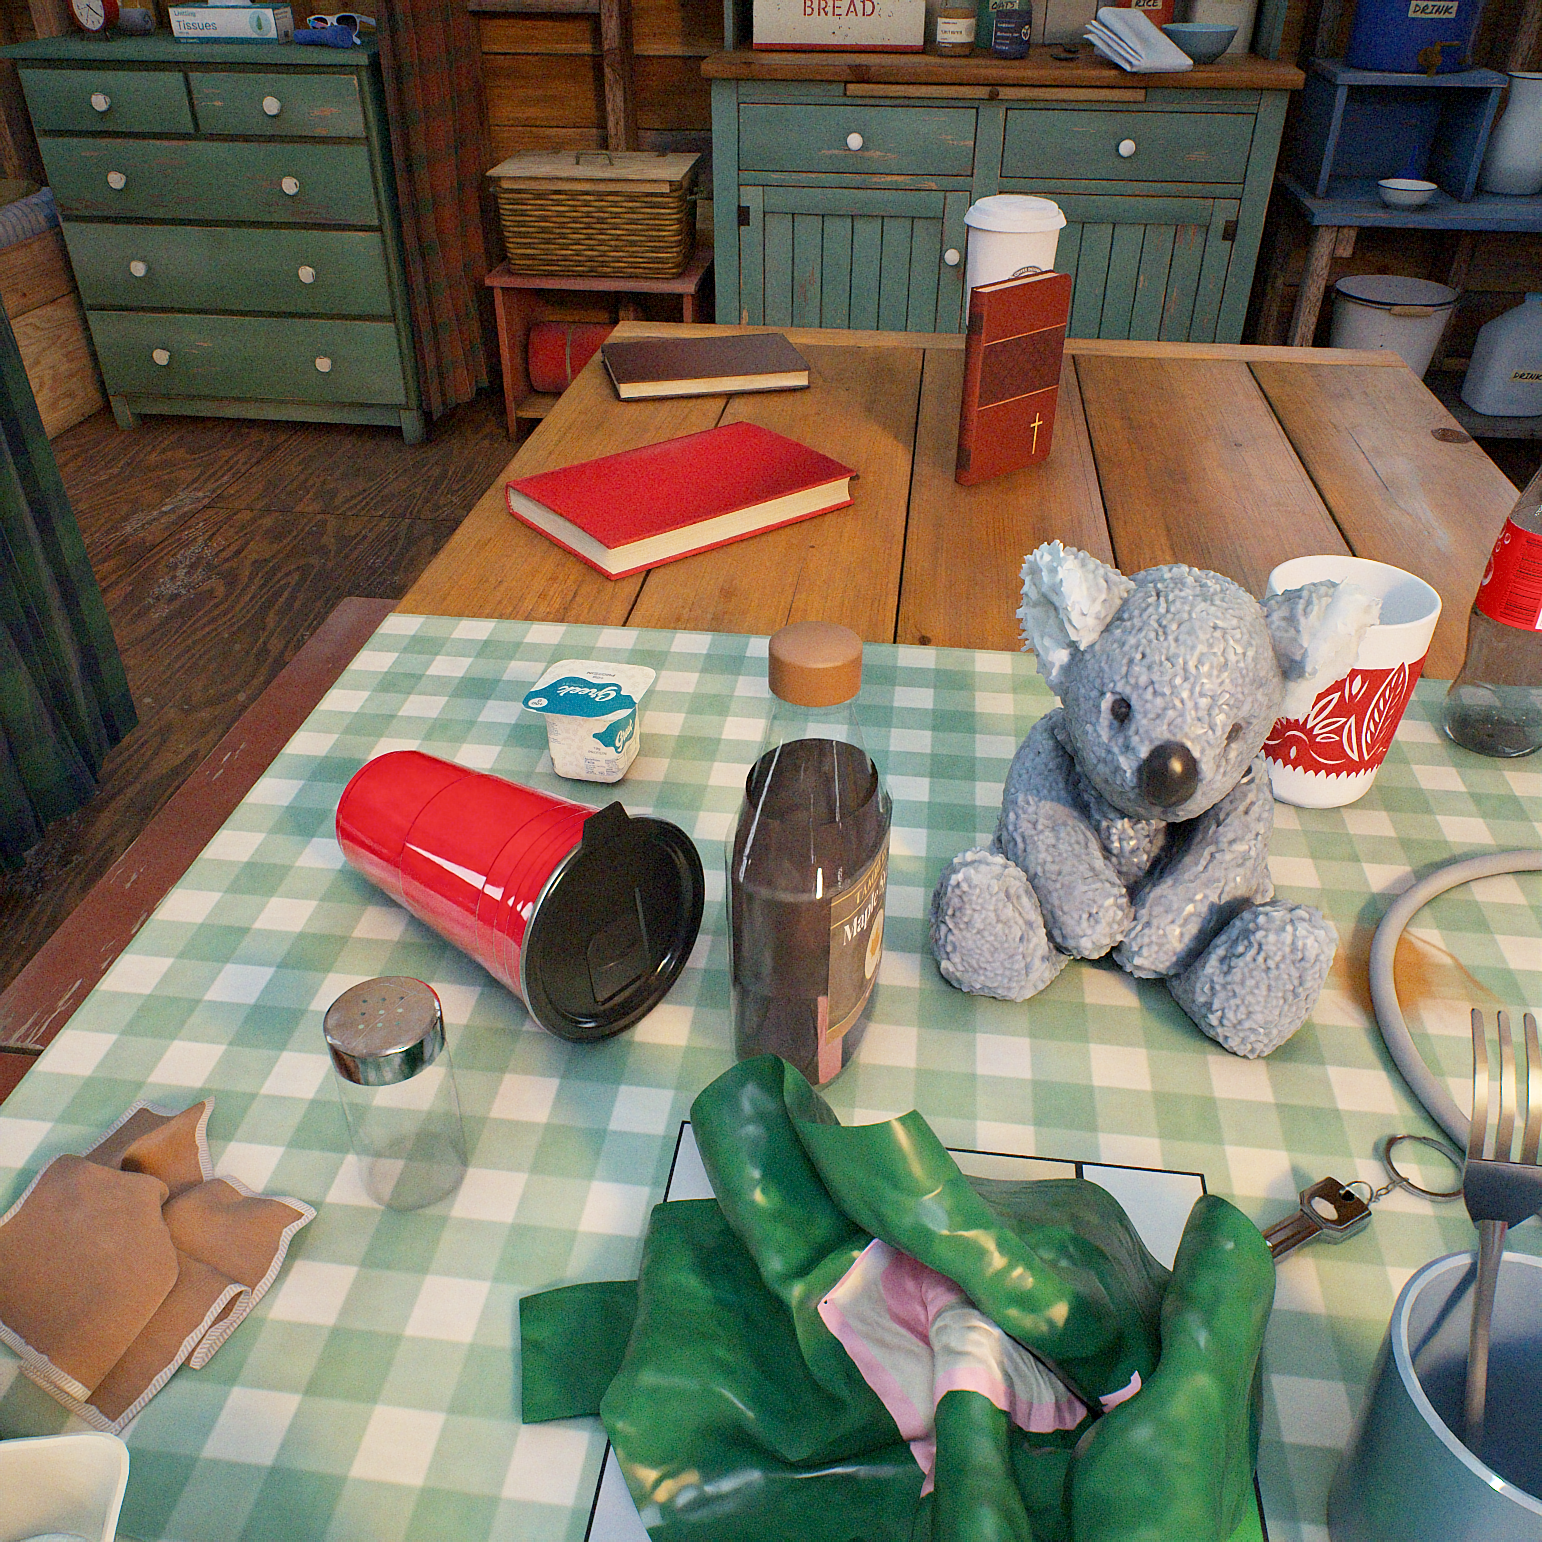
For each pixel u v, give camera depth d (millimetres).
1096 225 2787
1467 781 756
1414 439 1216
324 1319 473
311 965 626
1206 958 574
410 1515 417
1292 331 2914
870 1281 450
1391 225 2729
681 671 858
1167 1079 568
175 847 1196
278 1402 448
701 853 698
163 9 3099
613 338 1473
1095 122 2674
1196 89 2621
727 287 2948
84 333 3406
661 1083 566
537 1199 516
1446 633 905
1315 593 541
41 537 1784
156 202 3023
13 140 3444
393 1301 479
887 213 2820
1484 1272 382
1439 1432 342
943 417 1262
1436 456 1180
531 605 937
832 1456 406
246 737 1348
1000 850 661
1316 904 665
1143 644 541
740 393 1320
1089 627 554
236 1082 566
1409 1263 494
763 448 1108
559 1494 422
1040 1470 378
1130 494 1108
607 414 1267
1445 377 3249
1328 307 3394
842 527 1050
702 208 3455
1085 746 568
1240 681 535
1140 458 1176
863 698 830
